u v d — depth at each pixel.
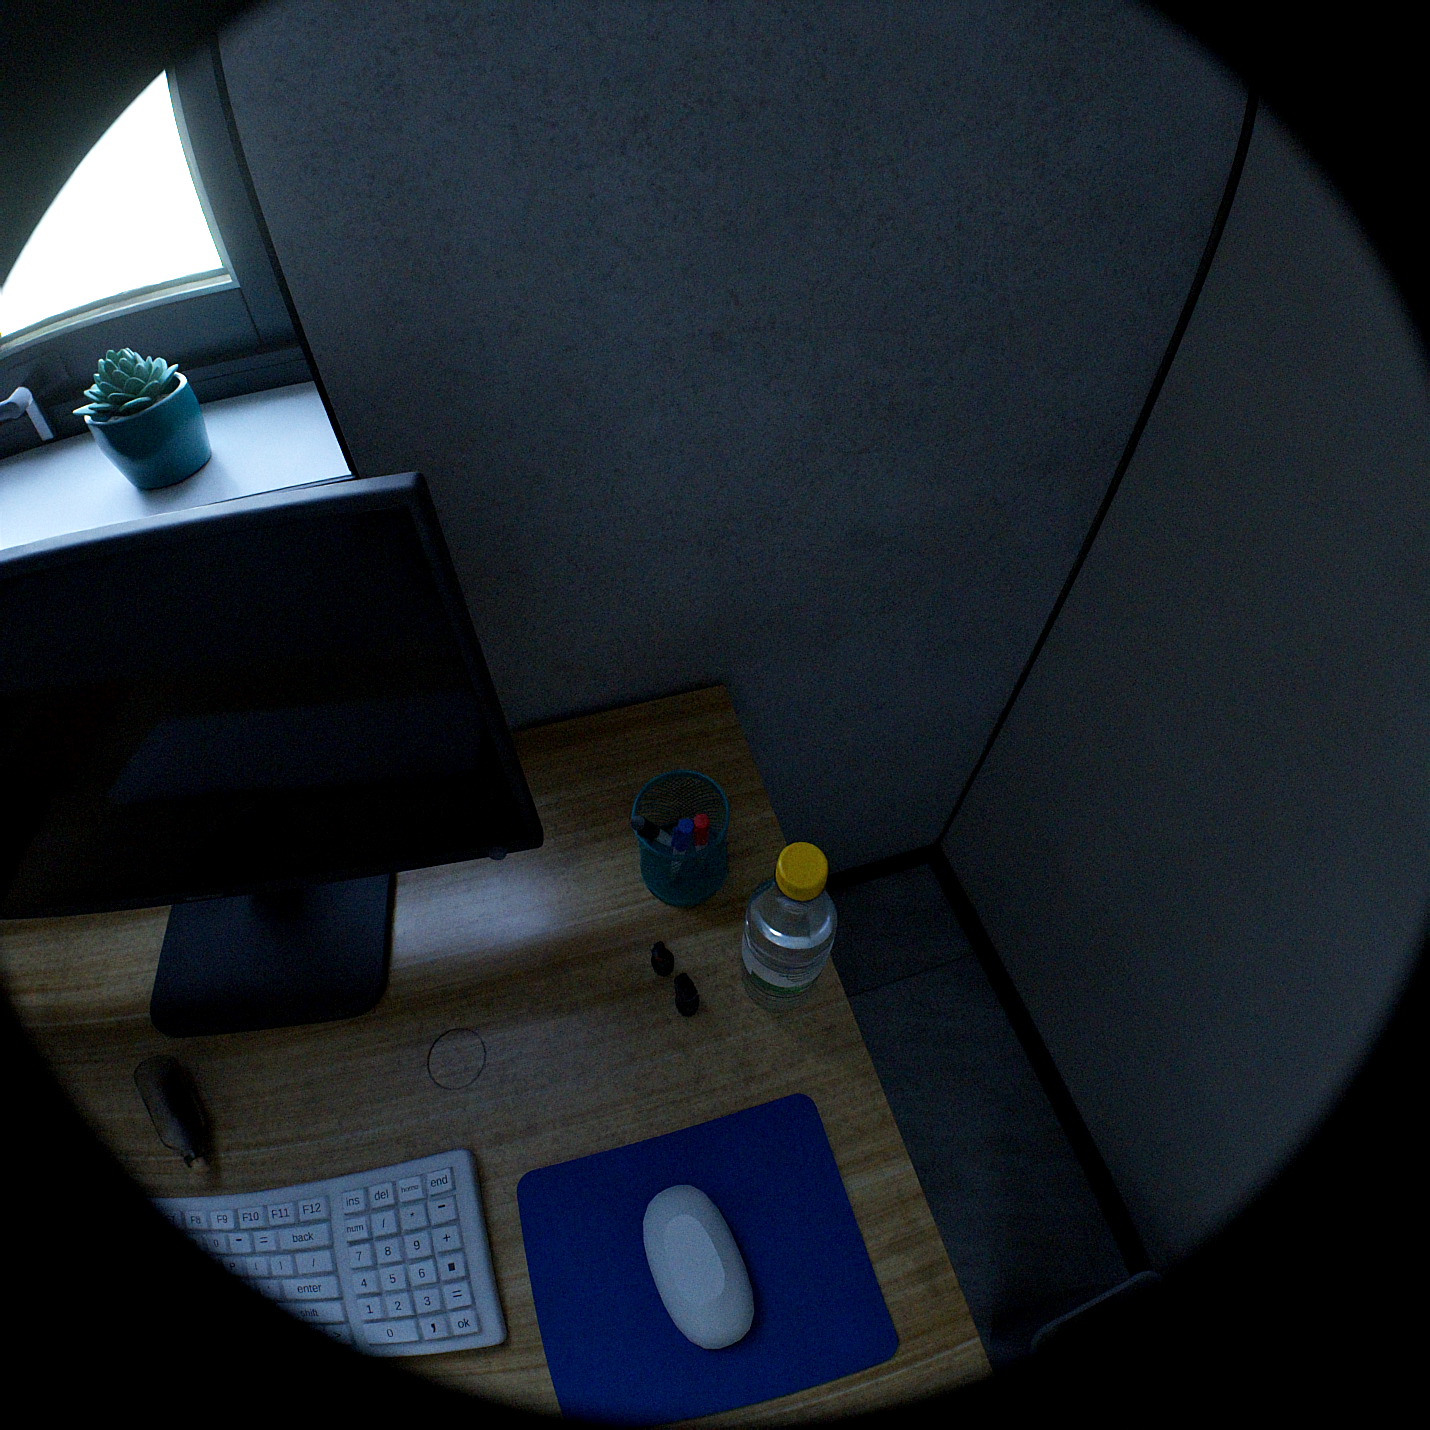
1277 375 0.527
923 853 1.356
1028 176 0.474
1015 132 0.448
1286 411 0.527
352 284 0.410
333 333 0.428
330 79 0.328
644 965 0.570
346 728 0.403
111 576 0.304
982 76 0.415
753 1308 0.392
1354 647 0.509
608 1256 0.423
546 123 0.378
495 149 0.381
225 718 0.378
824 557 0.703
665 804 0.624
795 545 0.680
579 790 0.689
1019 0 0.380
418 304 0.431
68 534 0.299
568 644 0.690
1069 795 0.936
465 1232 0.421
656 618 0.698
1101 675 0.831
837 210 0.461
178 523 0.300
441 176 0.383
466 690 0.402
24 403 0.507
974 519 0.724
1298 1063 0.599
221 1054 0.509
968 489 0.690
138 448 0.461
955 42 0.396
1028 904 1.086
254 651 0.352
